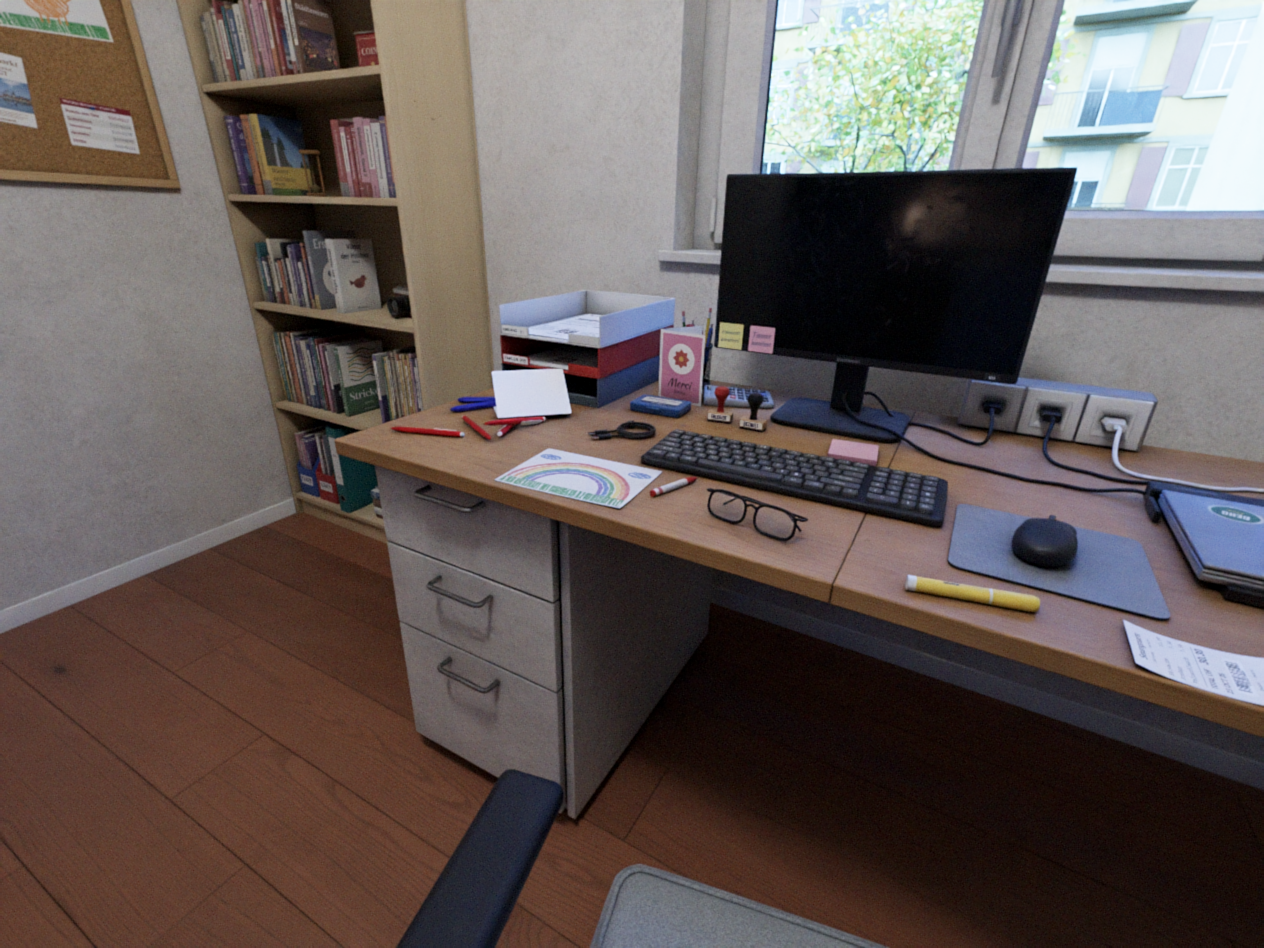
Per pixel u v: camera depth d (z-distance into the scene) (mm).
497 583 1028
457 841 1162
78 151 1630
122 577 1920
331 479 2221
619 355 1269
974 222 973
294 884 1088
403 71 1509
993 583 675
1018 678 1494
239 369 2093
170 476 1981
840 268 1091
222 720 1425
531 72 1602
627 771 1310
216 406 2055
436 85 1598
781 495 874
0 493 1645
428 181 1636
